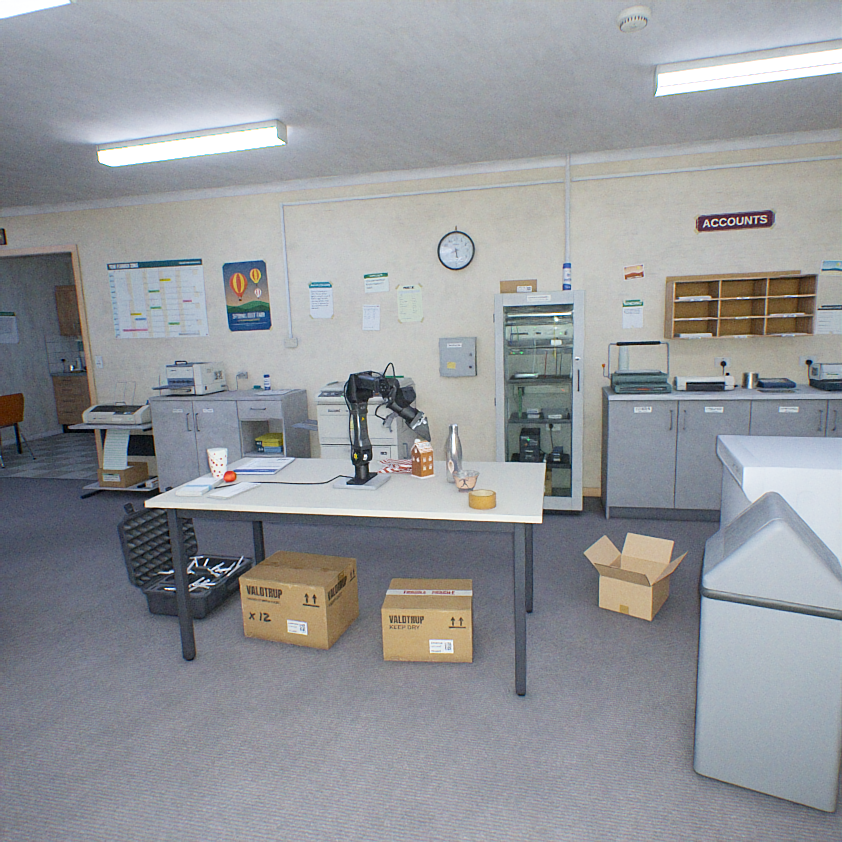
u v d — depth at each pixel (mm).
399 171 4557
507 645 2562
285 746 1985
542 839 1595
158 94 2966
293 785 1814
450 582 2663
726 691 1708
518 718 2086
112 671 2465
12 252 5494
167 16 2243
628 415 3969
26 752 1999
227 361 5216
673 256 4280
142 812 1731
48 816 1728
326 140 3776
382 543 3824
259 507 2256
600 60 2749
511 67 2792
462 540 3829
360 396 2439
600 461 4648
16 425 6777
